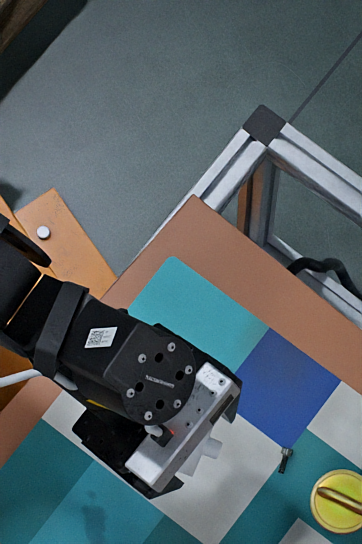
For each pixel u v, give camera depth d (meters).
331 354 1.351
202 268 1.372
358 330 1.356
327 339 1.354
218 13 2.339
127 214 2.266
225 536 1.312
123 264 2.248
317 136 2.290
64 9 2.345
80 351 1.007
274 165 1.507
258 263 1.372
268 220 1.689
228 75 2.315
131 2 2.346
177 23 2.336
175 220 1.382
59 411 1.341
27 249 1.029
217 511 1.318
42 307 1.057
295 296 1.364
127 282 1.370
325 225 2.257
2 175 2.284
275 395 1.341
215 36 2.330
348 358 1.350
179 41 2.329
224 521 1.316
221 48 2.325
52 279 1.068
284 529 1.313
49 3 2.348
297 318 1.359
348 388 1.341
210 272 1.371
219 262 1.373
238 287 1.367
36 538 1.315
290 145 1.414
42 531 1.316
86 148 2.291
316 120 2.296
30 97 2.312
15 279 1.013
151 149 2.289
